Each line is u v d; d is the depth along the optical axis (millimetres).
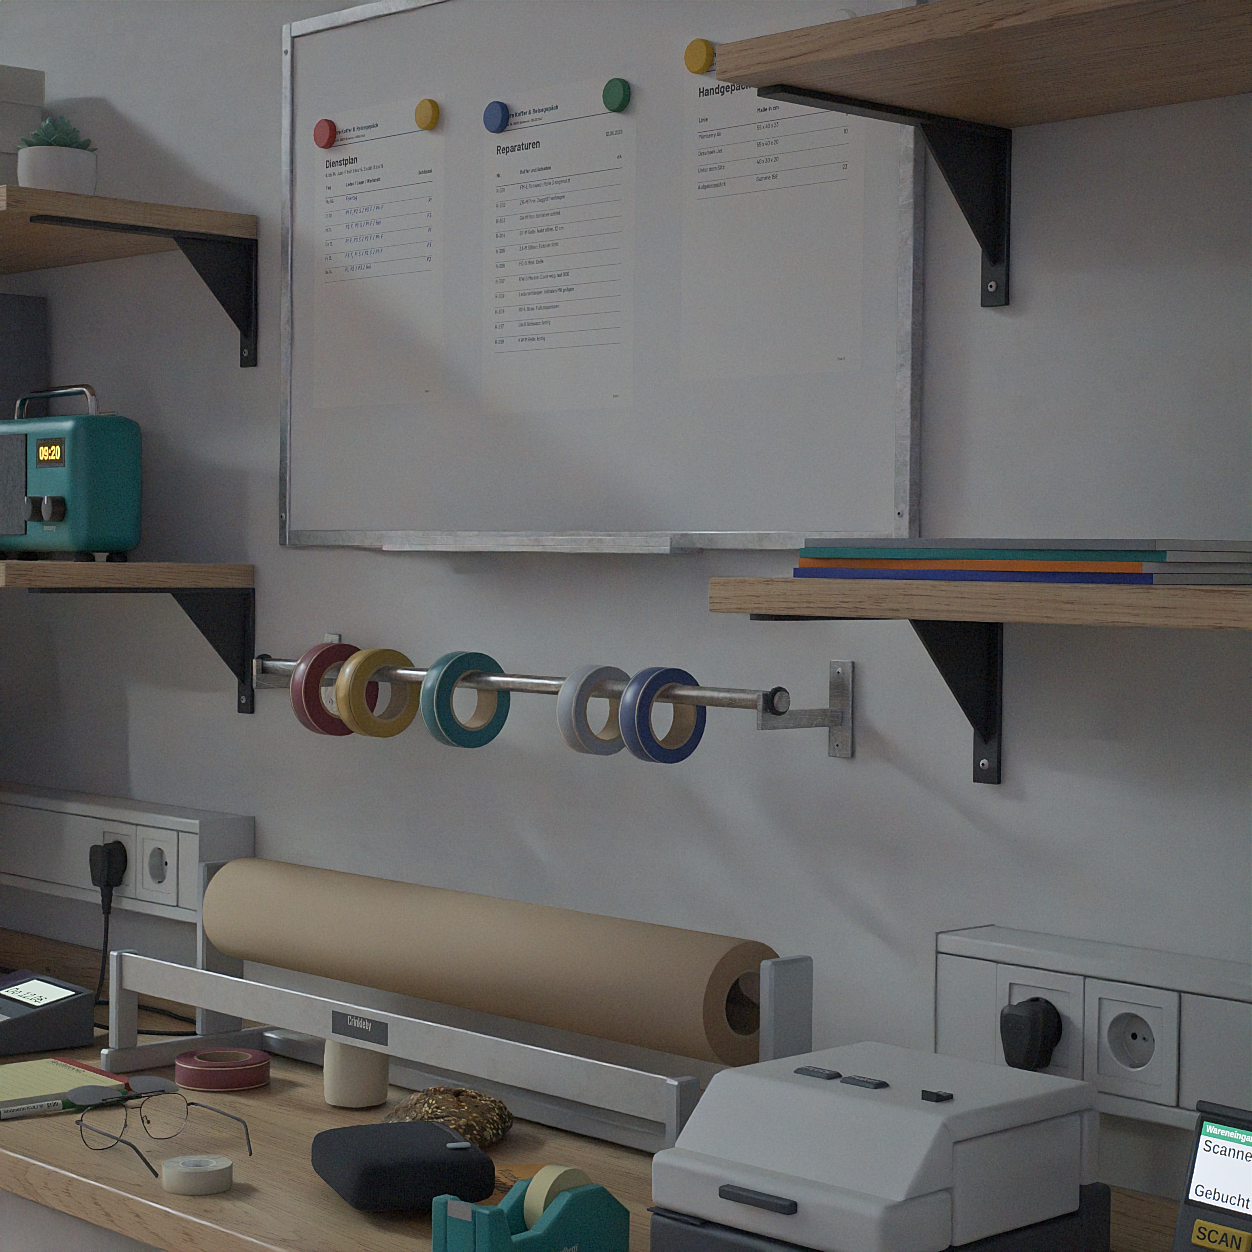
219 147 2729
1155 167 1844
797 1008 1971
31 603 3032
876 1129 1576
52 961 2974
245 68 2691
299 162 2600
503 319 2364
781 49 1706
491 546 2313
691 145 2178
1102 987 1796
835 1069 1694
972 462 1971
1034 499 1927
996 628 1945
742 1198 1579
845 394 2051
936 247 1996
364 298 2521
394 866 2517
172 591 2615
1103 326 1879
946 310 1989
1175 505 1834
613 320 2253
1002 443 1949
